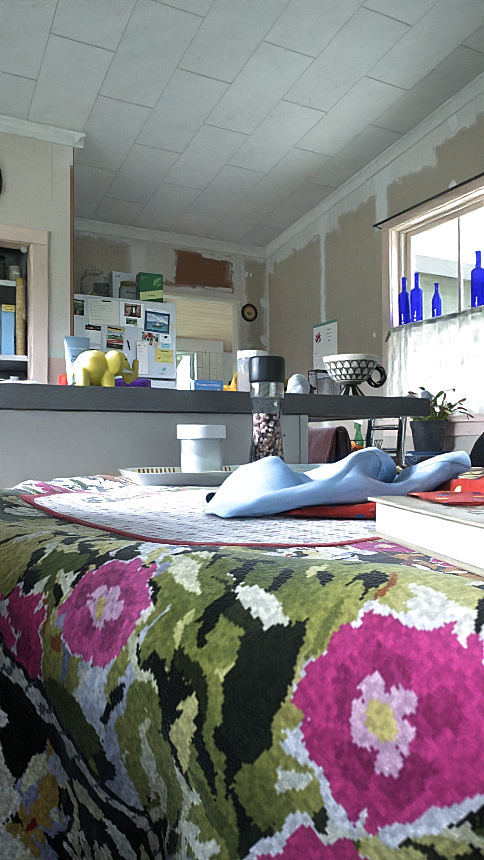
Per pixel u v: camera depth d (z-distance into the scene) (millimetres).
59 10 2623
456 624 187
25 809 259
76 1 2582
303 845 182
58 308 3457
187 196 4255
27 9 2609
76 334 3828
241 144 3677
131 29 2750
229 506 506
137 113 3334
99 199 4226
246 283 5165
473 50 3005
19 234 3348
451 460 564
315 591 213
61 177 3475
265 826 186
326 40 2884
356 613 200
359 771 177
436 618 191
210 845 194
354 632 195
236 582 225
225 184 4125
